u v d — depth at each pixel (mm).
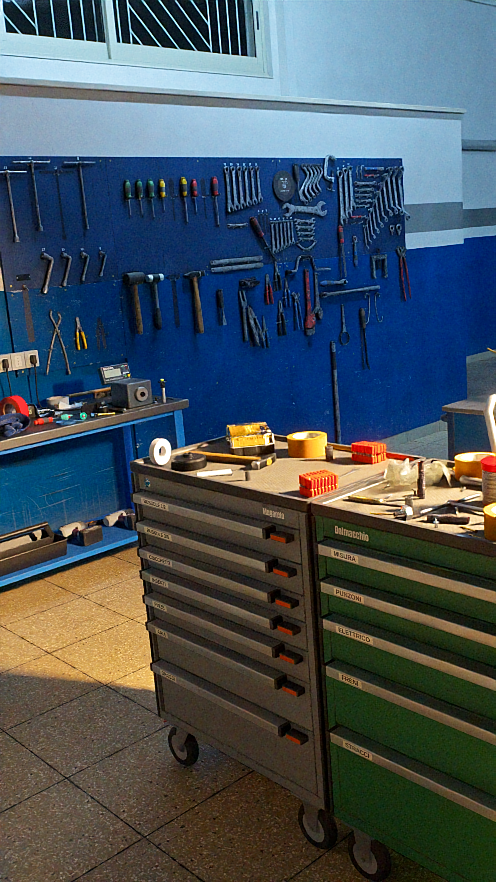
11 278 4203
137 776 2602
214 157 4945
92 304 4521
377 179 5898
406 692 1824
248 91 7344
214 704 2392
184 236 4867
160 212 4740
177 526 2344
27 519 4430
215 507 2202
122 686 3152
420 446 6297
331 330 5763
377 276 6013
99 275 4523
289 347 5520
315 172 5483
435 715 1750
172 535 2310
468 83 9375
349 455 2366
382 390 6191
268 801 2436
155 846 2290
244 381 5295
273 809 2400
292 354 5545
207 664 2376
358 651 1926
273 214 5298
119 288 4621
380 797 1973
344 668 1946
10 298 4211
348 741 1963
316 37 7662
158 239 4752
